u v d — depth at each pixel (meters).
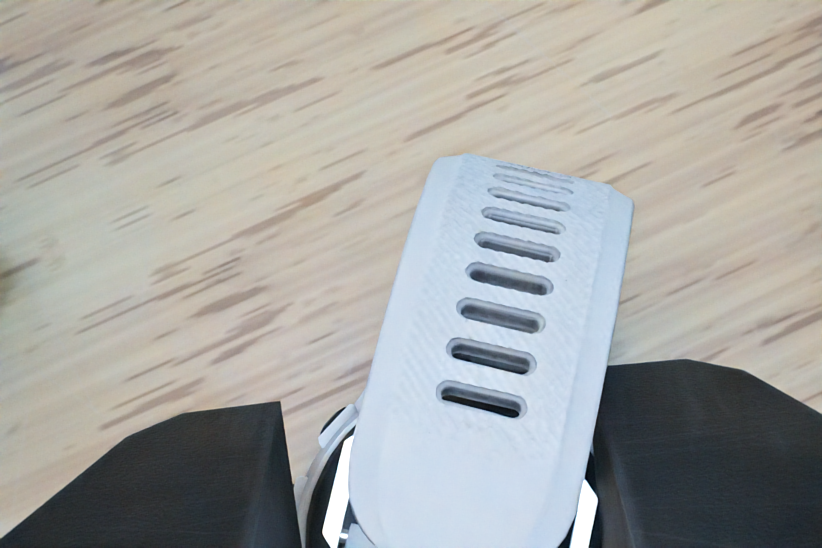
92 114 0.243
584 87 0.242
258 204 0.240
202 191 0.241
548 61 0.243
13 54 0.246
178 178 0.241
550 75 0.243
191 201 0.240
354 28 0.245
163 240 0.239
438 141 0.241
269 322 0.236
